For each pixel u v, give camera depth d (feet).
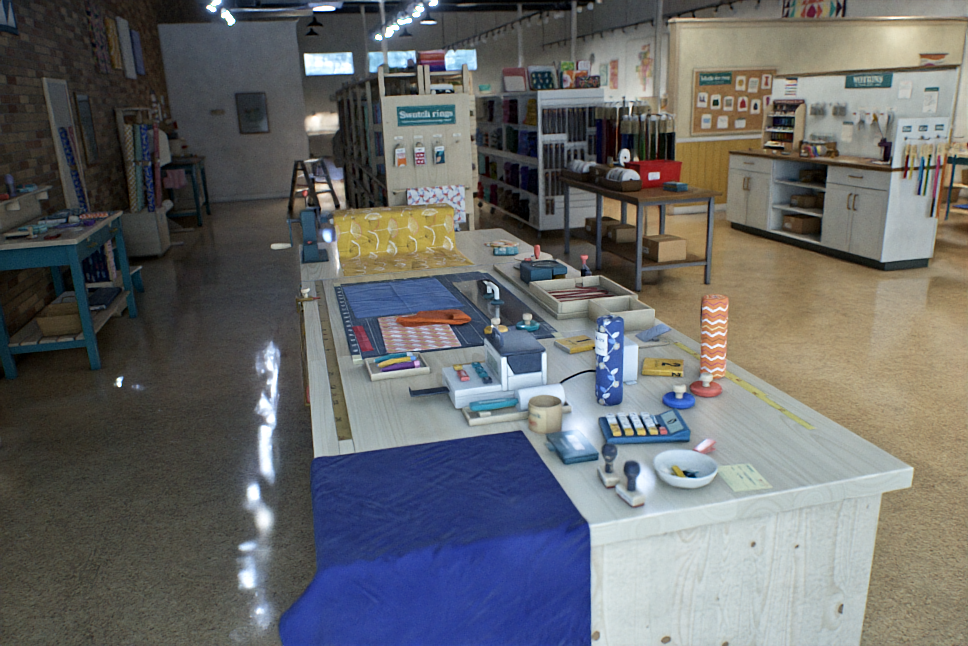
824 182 24.532
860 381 13.483
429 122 16.489
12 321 16.303
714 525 4.227
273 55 41.530
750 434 4.863
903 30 32.559
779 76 27.223
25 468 11.408
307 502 10.133
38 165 19.027
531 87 27.955
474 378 5.597
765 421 5.043
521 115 28.971
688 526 4.066
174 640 7.574
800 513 4.359
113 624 7.842
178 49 40.304
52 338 15.443
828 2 41.474
